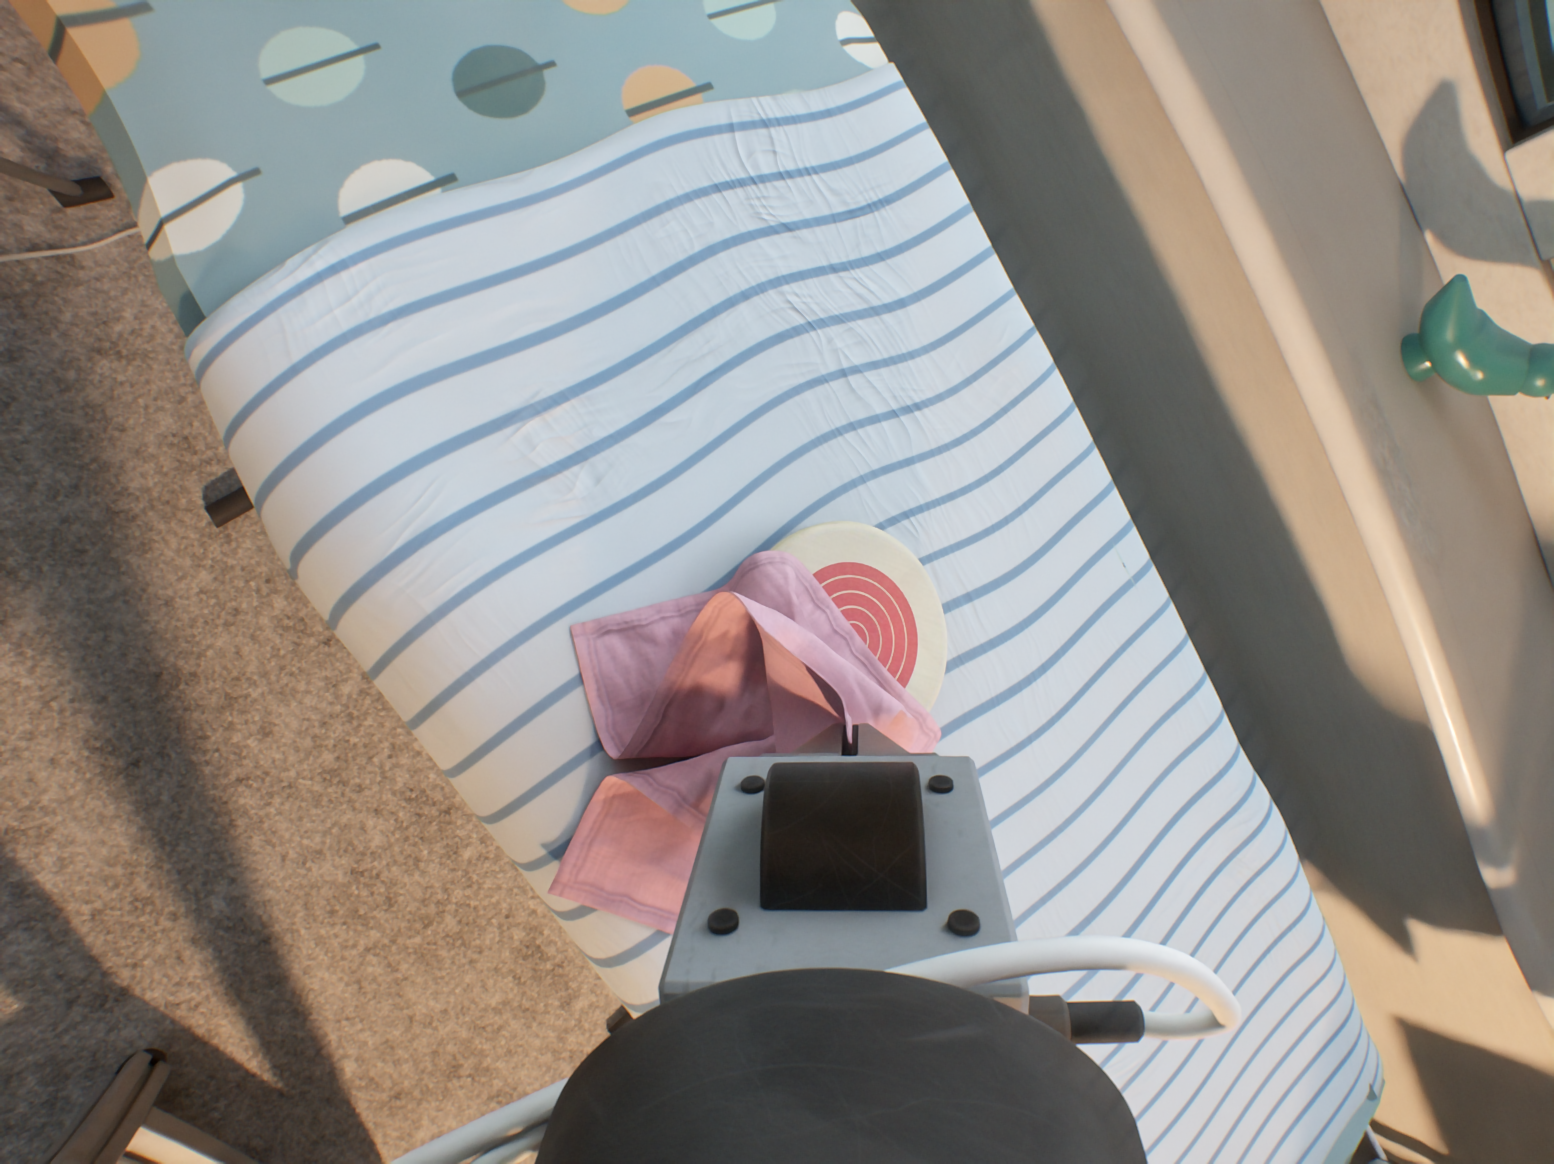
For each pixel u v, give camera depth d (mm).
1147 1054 464
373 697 1105
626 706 343
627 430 355
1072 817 452
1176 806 491
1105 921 457
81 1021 919
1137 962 143
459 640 318
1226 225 515
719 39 394
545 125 351
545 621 331
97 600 960
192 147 289
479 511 324
